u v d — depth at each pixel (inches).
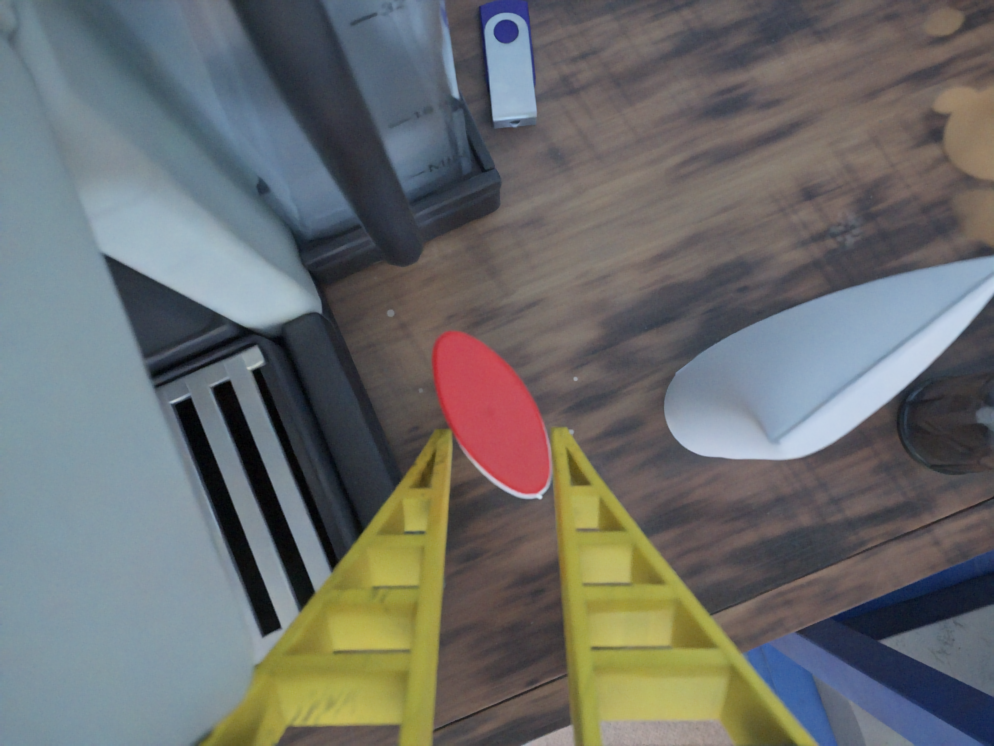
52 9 5.25
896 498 11.56
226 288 8.52
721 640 5.55
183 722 3.13
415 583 6.75
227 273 8.14
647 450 11.74
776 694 35.67
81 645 2.65
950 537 11.48
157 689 2.97
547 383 11.90
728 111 12.39
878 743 31.11
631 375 11.89
